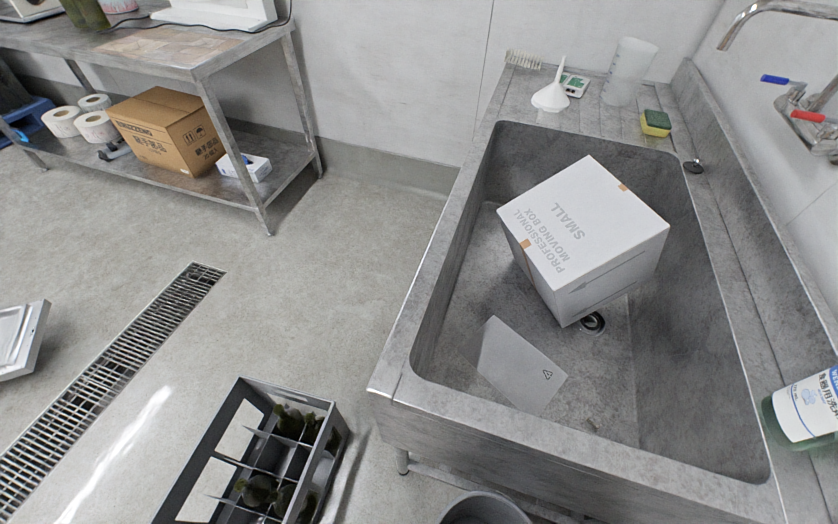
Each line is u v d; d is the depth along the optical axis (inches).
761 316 22.15
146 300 60.24
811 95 25.43
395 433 24.20
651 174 37.78
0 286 60.74
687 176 32.69
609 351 33.39
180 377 51.67
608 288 30.94
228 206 77.03
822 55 25.52
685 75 42.87
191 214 74.90
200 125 67.97
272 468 43.59
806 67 26.86
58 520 39.69
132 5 59.59
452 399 18.23
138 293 61.11
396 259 68.75
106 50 47.65
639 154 36.68
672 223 32.62
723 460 19.43
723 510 15.30
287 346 55.73
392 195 81.70
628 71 52.03
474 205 37.90
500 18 52.25
